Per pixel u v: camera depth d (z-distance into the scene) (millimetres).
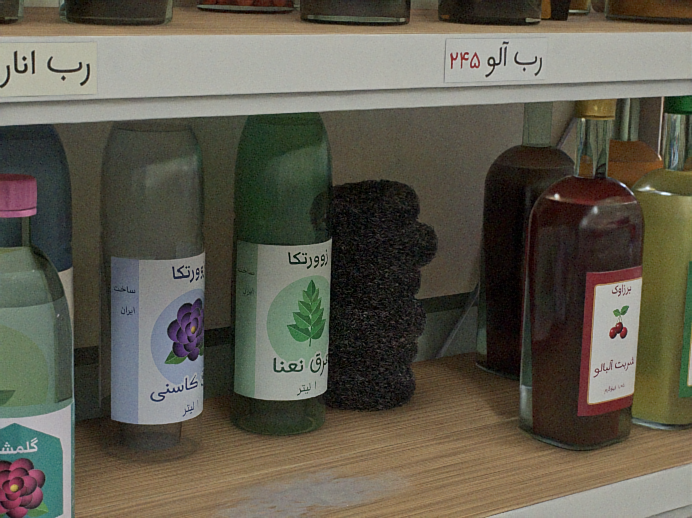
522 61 947
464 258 1415
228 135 1231
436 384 1313
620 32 1004
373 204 1190
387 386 1223
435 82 908
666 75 1032
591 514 1066
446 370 1359
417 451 1132
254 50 825
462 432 1181
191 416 1097
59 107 765
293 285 1132
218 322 1258
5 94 741
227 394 1277
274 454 1116
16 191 835
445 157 1378
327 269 1154
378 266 1212
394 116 1333
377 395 1237
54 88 756
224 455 1110
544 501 1041
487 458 1122
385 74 883
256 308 1138
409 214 1202
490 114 1402
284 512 998
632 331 1148
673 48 1031
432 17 1125
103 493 1025
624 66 1005
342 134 1302
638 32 1011
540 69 958
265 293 1133
